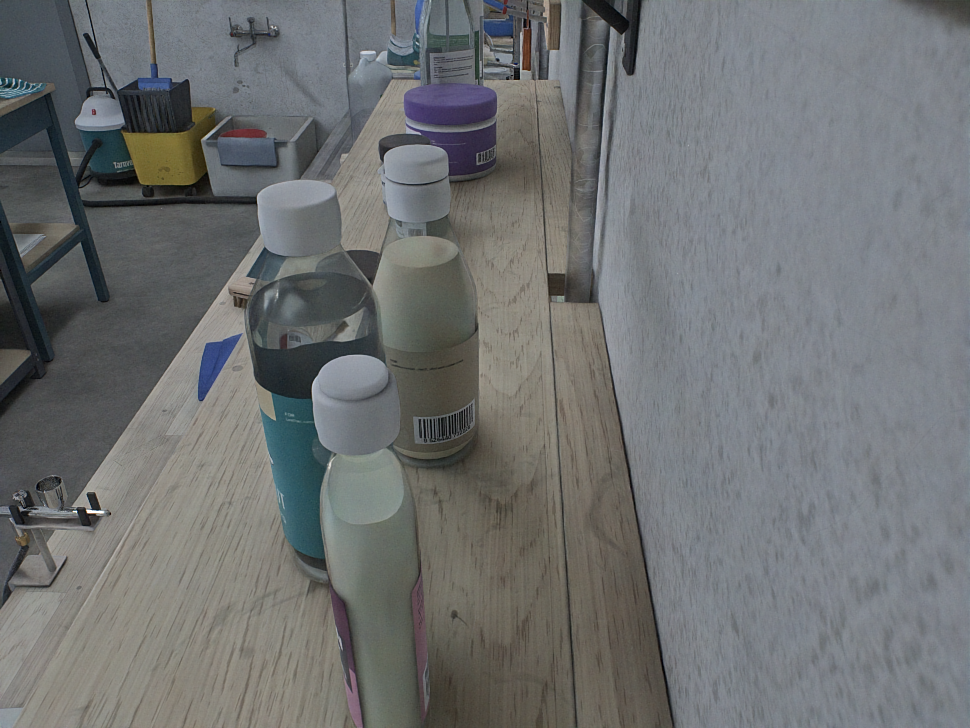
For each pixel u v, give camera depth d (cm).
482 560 33.5
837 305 14.3
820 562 14.9
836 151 14.5
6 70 451.8
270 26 422.0
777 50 17.8
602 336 49.2
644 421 34.7
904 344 11.8
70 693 28.2
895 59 12.3
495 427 41.4
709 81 24.1
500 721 27.3
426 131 70.7
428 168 31.6
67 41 431.1
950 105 10.7
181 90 404.0
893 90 12.3
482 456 39.4
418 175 31.6
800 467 16.0
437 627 30.6
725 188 22.0
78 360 285.2
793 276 16.6
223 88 441.5
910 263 11.7
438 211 32.8
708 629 23.0
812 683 15.1
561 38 105.5
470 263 58.2
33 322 275.1
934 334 11.0
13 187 437.2
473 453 39.6
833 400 14.4
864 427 13.1
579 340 48.8
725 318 21.8
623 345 41.6
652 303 33.2
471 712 27.5
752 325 19.3
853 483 13.5
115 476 94.5
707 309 23.8
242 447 40.0
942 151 10.9
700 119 25.2
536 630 30.5
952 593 10.4
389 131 86.7
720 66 22.8
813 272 15.5
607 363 46.6
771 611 17.6
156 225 390.8
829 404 14.6
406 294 33.8
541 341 48.8
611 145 48.4
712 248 23.4
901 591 11.8
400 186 32.0
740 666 19.8
